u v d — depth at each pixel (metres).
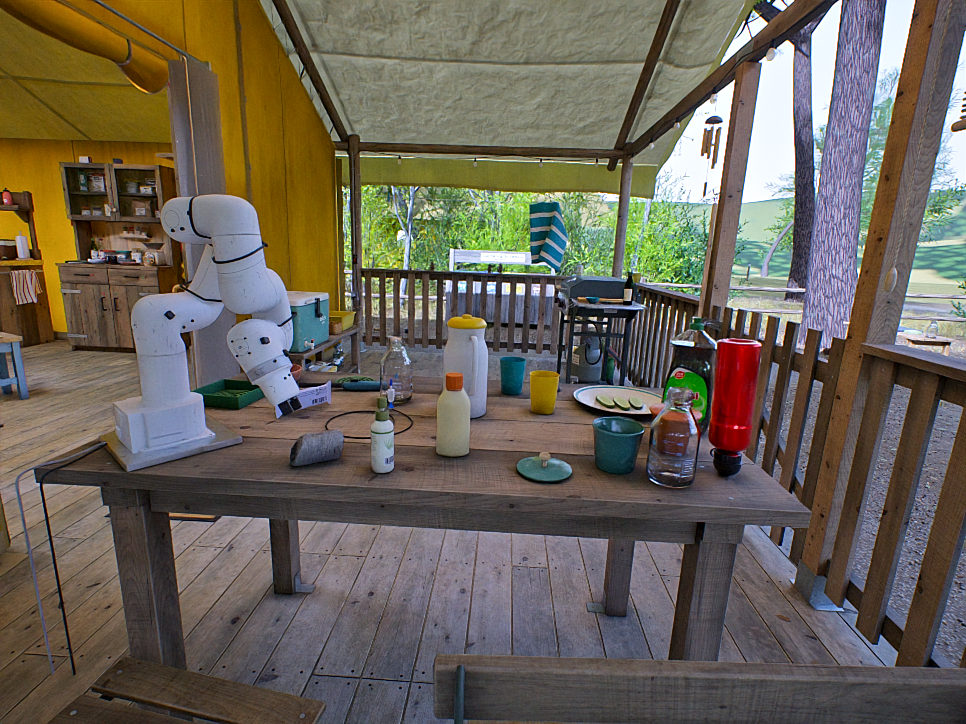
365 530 2.044
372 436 0.882
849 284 6.630
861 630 1.473
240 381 1.342
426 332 5.404
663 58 3.894
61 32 1.960
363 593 1.673
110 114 4.574
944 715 0.372
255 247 0.860
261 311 0.916
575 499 0.832
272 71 3.594
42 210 5.189
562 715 0.373
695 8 3.430
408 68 4.108
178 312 0.939
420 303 9.679
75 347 5.012
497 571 1.815
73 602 1.582
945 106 1.353
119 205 4.839
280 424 1.117
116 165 4.744
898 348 1.426
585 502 0.832
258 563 1.808
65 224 5.208
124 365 4.518
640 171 5.296
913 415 1.323
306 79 4.317
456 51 3.887
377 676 1.352
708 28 3.554
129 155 5.022
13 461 2.540
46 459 2.577
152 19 2.399
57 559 1.795
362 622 1.544
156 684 0.785
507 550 1.944
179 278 5.095
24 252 5.065
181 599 1.613
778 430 1.980
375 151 5.046
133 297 4.833
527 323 5.328
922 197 1.406
